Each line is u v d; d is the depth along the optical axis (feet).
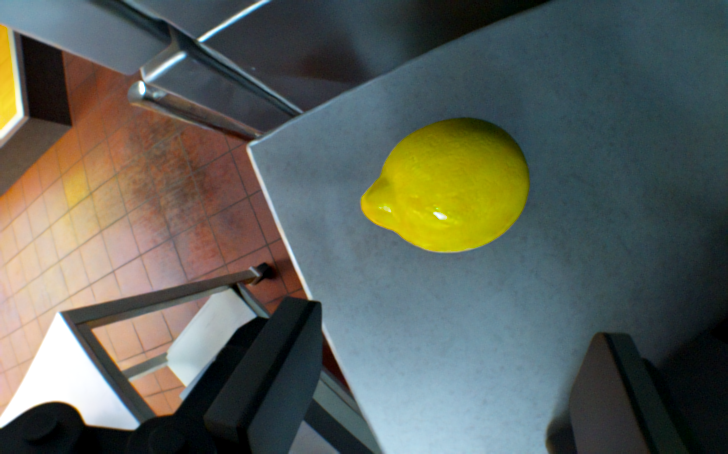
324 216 0.802
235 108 1.198
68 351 1.572
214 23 0.768
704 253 0.648
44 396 1.622
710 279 0.643
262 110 1.298
